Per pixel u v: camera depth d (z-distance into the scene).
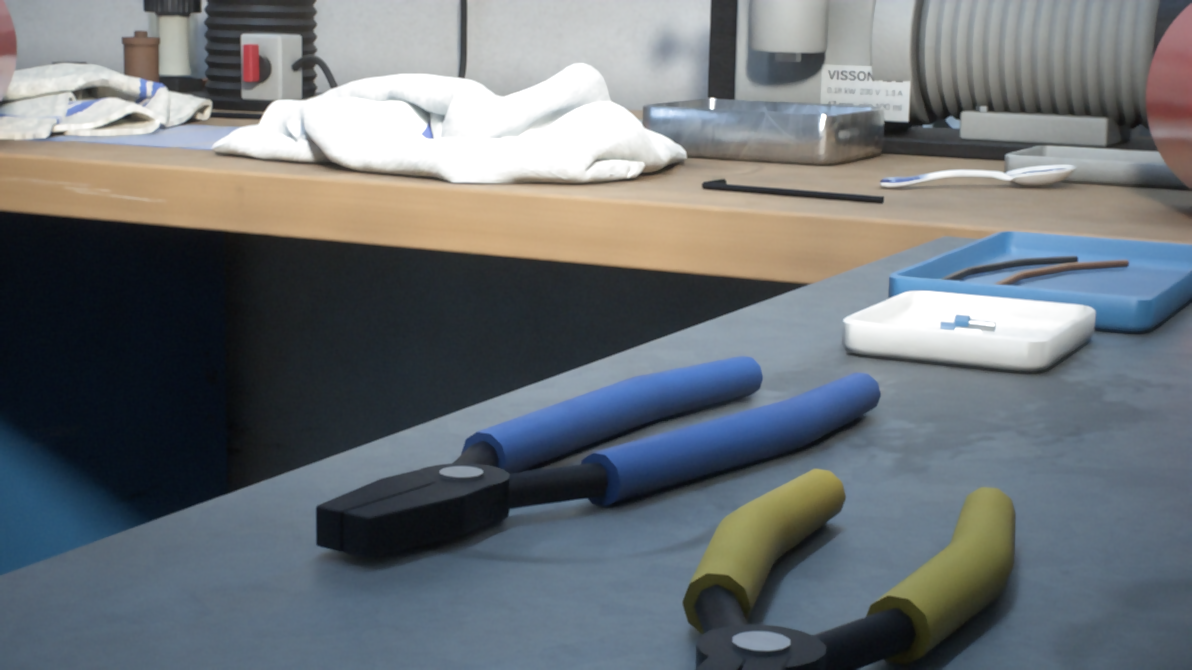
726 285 1.920
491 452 0.466
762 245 1.076
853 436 0.531
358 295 2.115
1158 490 0.480
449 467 0.440
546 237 1.136
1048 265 0.855
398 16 2.042
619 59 1.936
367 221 1.189
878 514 0.452
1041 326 0.693
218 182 1.235
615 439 0.521
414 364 2.096
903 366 0.632
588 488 0.447
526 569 0.404
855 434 0.533
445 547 0.418
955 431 0.540
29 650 0.349
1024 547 0.428
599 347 1.993
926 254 0.905
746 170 1.305
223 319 2.109
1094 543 0.432
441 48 2.025
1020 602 0.389
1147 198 1.180
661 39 1.913
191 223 1.249
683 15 1.899
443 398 2.086
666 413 0.541
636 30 1.923
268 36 1.758
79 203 1.288
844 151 1.361
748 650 0.323
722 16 1.549
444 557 0.411
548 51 1.970
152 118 1.495
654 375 0.543
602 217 1.117
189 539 0.420
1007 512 0.416
